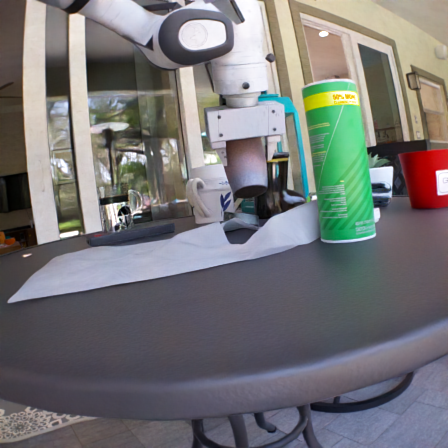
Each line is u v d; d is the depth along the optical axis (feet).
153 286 1.058
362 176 1.292
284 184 2.527
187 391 0.475
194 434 2.211
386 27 14.298
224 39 1.650
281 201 2.507
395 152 4.351
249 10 1.672
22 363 0.547
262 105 1.954
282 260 1.182
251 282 0.970
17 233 21.582
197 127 8.762
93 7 1.610
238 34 1.702
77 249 2.218
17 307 0.950
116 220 2.638
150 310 0.832
